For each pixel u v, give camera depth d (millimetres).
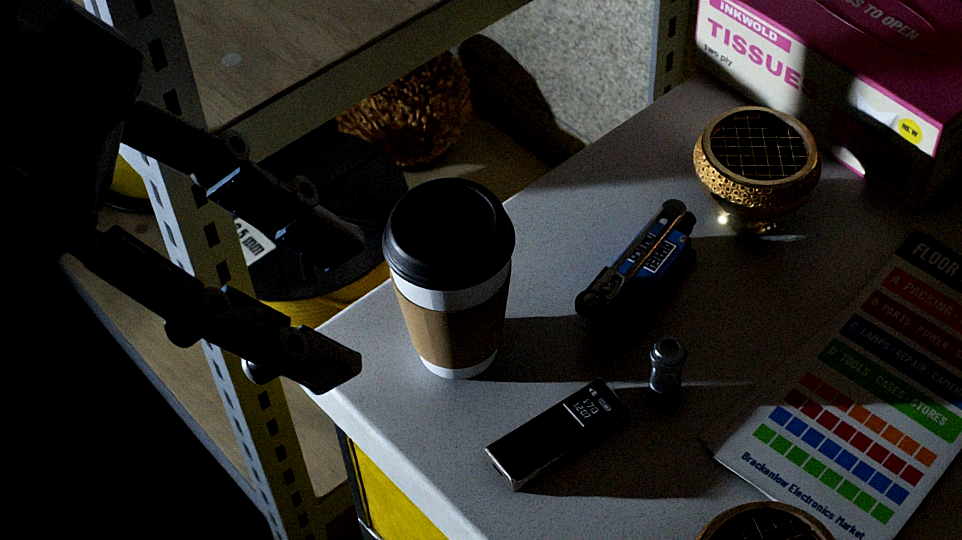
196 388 1176
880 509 607
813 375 663
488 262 599
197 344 1210
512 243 613
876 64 718
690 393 665
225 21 817
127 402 1718
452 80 1278
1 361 1901
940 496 615
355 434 686
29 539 1693
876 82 708
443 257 598
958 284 698
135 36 658
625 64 1167
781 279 713
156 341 1215
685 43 1052
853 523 603
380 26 804
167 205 760
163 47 676
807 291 706
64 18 422
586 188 767
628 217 749
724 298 706
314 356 509
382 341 698
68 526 1705
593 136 1282
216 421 1151
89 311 1809
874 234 731
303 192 546
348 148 1204
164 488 1740
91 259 451
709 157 701
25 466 1773
